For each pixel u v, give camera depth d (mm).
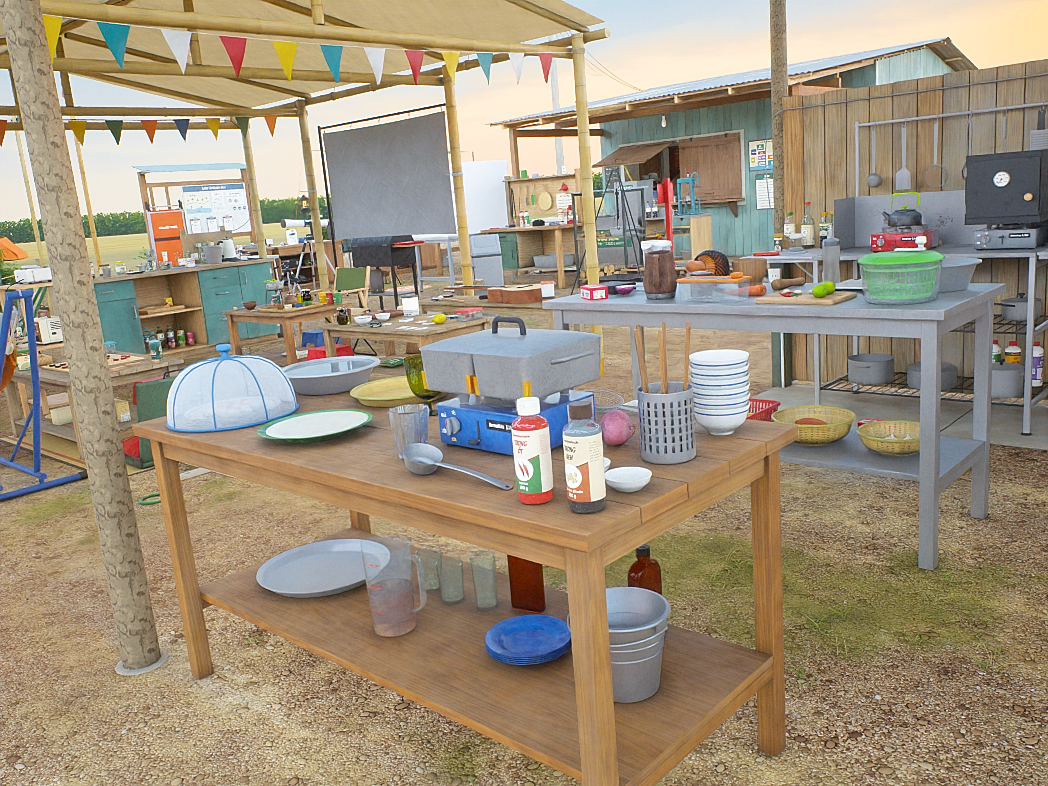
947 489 3552
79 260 2430
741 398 1808
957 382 4862
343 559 2691
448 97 7343
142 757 2214
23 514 4248
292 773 2100
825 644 2469
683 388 1719
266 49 7414
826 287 2981
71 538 3855
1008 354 4449
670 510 1617
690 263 3538
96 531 3918
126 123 8648
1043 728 2030
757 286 3289
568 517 1457
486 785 1998
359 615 2315
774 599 1931
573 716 1789
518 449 1512
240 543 3623
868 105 4866
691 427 1737
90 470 2532
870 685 2256
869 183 4838
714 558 3092
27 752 2278
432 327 6103
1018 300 4338
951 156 4643
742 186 14573
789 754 2015
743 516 3452
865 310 2795
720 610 2715
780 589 1948
